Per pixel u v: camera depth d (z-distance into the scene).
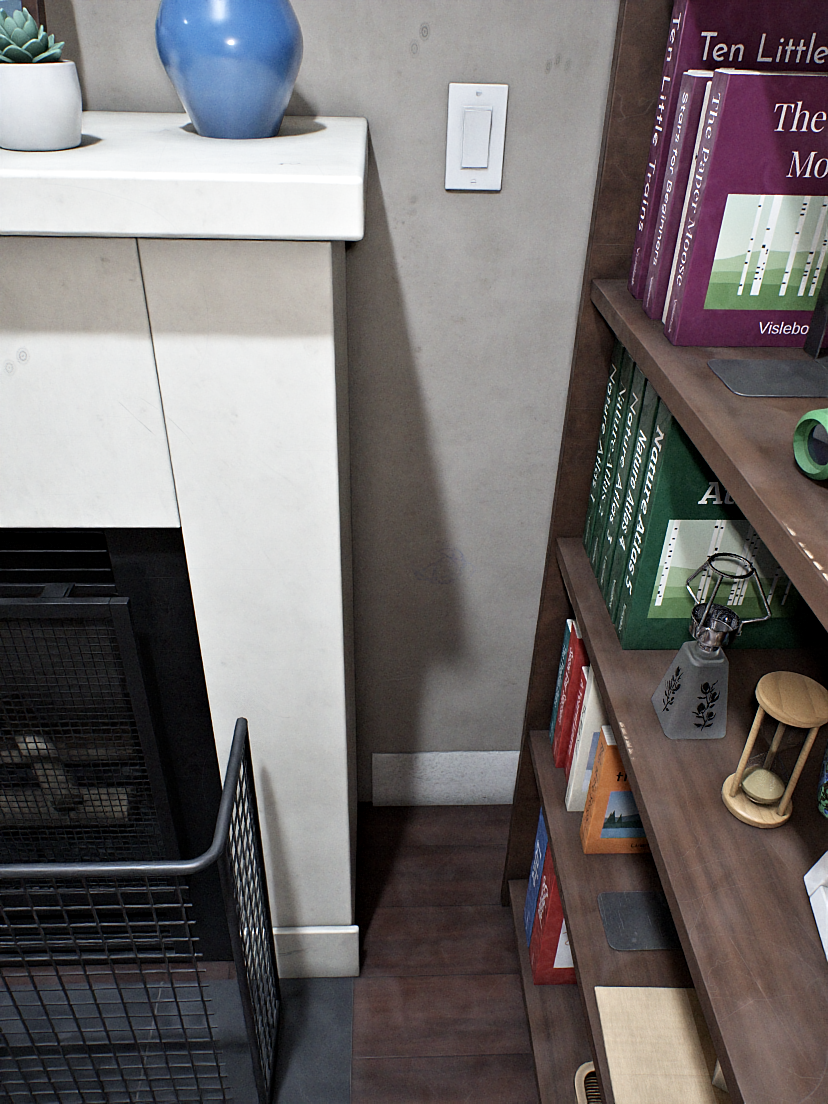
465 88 0.976
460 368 1.172
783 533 0.462
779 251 0.663
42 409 0.812
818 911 0.611
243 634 0.978
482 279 1.105
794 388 0.629
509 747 1.603
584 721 1.024
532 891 1.295
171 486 0.865
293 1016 1.313
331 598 0.953
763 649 0.877
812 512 0.477
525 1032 1.306
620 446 0.881
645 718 0.787
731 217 0.647
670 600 0.836
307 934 1.299
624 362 0.859
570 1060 1.197
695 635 0.721
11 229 0.673
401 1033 1.300
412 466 1.256
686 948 0.608
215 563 0.920
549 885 1.166
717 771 0.735
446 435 1.229
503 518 1.314
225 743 1.076
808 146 0.621
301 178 0.661
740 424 0.576
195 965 0.913
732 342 0.703
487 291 1.114
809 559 0.436
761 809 0.689
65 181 0.654
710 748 0.758
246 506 0.882
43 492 0.863
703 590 0.830
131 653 0.957
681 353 0.691
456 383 1.185
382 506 1.293
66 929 1.313
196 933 1.340
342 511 0.966
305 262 0.745
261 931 1.140
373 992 1.352
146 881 0.827
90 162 0.684
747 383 0.635
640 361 0.712
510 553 1.351
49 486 0.859
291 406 0.821
